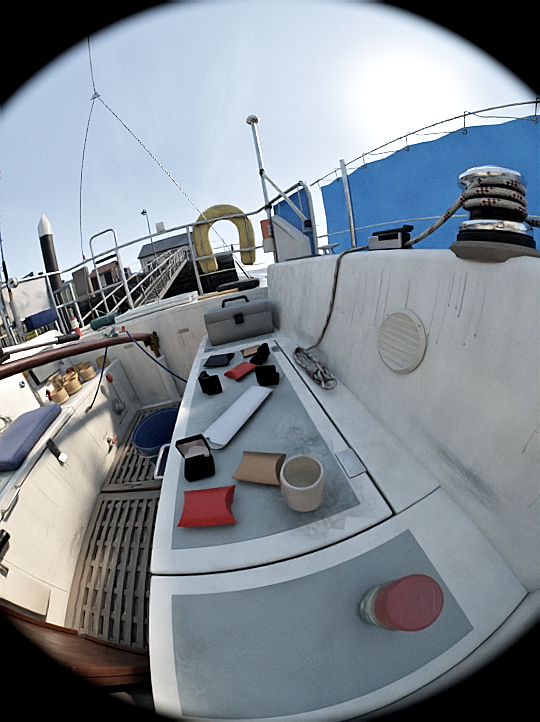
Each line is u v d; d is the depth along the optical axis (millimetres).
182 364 1288
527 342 130
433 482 251
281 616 132
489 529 136
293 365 718
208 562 204
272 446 404
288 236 1067
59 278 3634
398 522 216
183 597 152
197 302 1160
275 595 159
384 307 383
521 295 130
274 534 241
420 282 286
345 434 400
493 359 177
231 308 970
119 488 668
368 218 661
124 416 1074
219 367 785
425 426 290
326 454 363
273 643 100
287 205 1071
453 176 308
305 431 427
